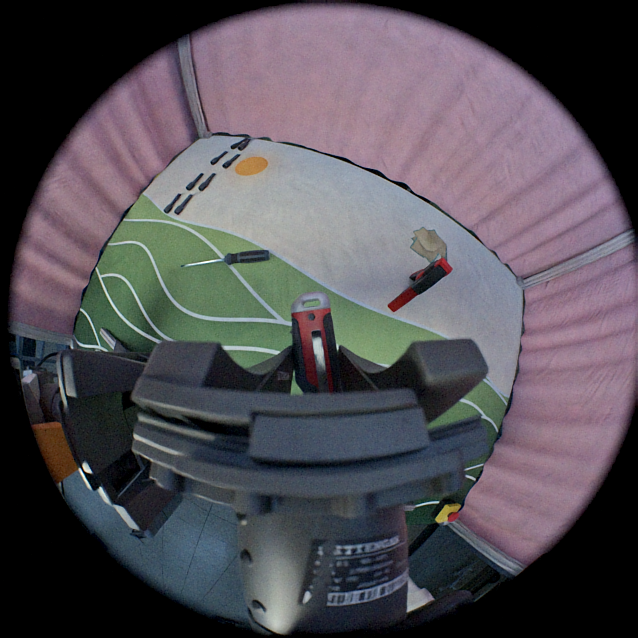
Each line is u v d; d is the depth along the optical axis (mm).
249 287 437
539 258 446
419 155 434
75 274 270
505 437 446
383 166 536
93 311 344
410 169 502
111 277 374
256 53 152
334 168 535
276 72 236
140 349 368
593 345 197
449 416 453
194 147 491
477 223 533
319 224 488
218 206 459
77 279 287
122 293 377
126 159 265
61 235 151
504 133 196
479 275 548
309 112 396
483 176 366
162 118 268
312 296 145
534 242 406
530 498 184
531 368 464
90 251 317
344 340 447
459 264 539
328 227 490
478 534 239
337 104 341
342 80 253
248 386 58
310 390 142
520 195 323
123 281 382
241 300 429
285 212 481
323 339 143
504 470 347
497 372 501
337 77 243
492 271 567
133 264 395
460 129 270
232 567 767
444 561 1008
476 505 348
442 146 357
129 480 53
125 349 336
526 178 256
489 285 551
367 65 190
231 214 460
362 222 507
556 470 163
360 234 499
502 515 225
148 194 433
